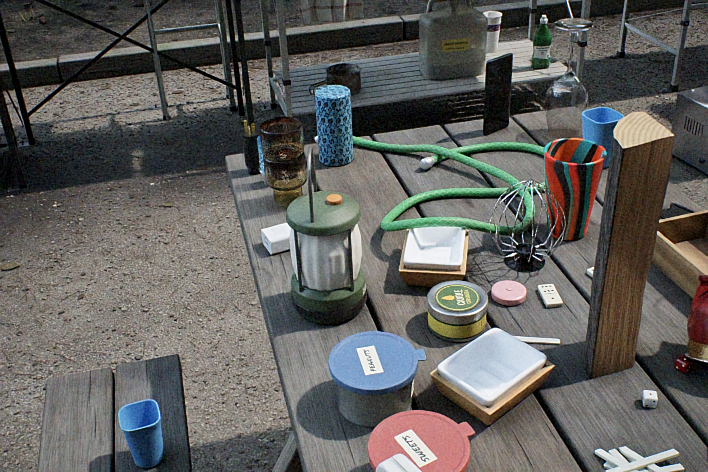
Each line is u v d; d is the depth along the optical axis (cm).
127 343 235.8
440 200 146.4
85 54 416.6
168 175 324.0
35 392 219.8
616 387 104.1
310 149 109.0
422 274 121.7
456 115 360.8
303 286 116.1
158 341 235.9
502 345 106.4
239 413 209.7
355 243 113.5
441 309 111.5
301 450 97.7
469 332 112.1
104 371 158.5
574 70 399.9
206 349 231.9
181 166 330.2
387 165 158.9
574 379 105.7
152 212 299.5
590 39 436.6
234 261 269.6
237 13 305.6
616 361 105.4
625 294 100.3
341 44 439.7
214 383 219.7
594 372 105.1
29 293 259.2
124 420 135.8
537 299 120.4
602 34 441.7
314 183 115.1
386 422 91.2
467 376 103.7
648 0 470.4
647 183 92.0
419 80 351.2
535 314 117.5
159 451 136.0
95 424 146.4
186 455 139.2
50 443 142.9
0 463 198.7
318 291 114.9
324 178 155.4
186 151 341.8
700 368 106.4
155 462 136.5
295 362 110.9
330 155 158.1
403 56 376.4
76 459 139.5
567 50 424.0
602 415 100.1
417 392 104.9
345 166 159.3
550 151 131.3
